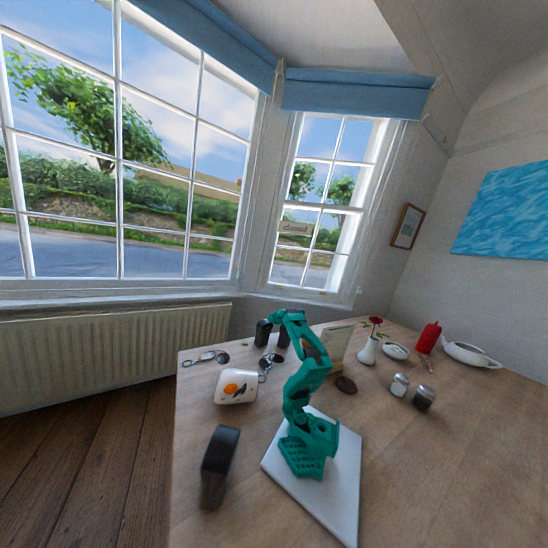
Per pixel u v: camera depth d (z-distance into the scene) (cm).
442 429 39.1
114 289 83.6
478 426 41.0
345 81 84.6
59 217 70.4
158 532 52.1
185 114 80.3
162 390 99.2
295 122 101.1
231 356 55.0
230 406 38.3
